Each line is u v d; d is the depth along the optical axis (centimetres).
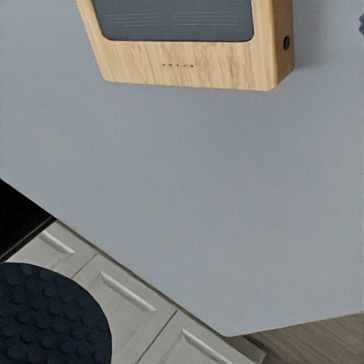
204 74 17.6
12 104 27.5
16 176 33.4
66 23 21.3
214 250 28.9
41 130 28.1
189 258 30.9
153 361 161.2
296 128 19.8
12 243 43.6
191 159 24.0
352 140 19.0
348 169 20.1
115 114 24.2
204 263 30.5
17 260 156.9
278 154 21.2
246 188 23.7
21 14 22.1
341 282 25.7
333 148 19.7
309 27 16.5
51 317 10.0
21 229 44.1
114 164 27.2
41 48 23.2
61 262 164.2
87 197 31.1
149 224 30.1
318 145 19.9
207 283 32.1
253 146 21.5
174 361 164.8
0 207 43.8
